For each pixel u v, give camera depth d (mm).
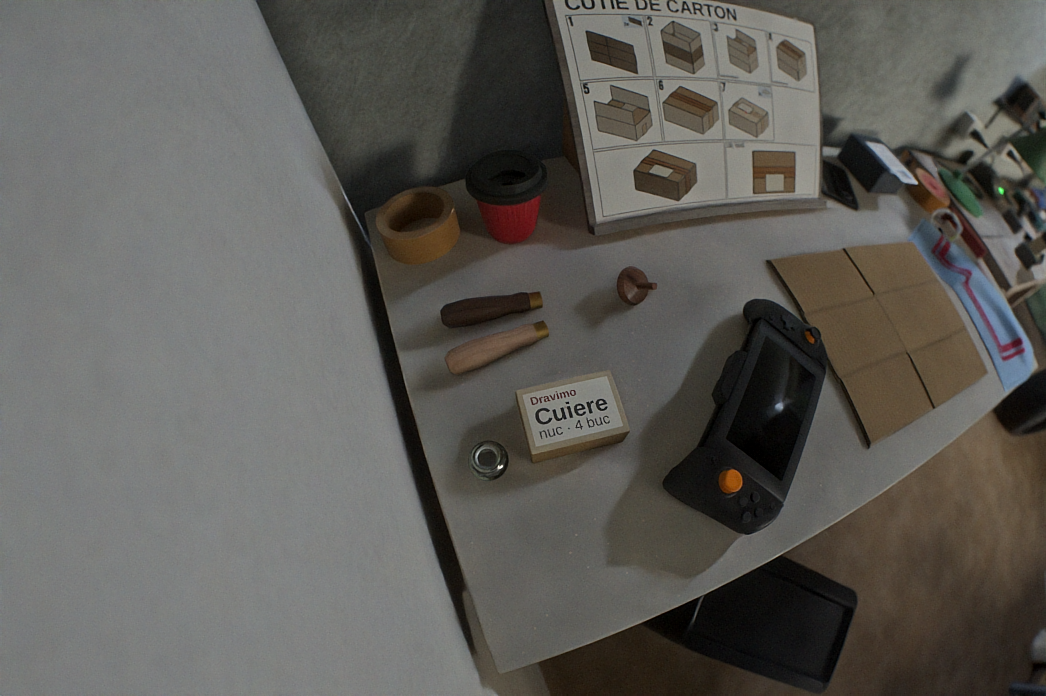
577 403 385
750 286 452
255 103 191
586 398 386
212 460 113
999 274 467
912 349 420
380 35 285
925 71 310
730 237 472
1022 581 982
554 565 387
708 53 310
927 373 411
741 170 432
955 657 961
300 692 115
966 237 463
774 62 314
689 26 282
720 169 428
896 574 1070
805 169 437
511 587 384
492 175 379
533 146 528
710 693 1036
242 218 166
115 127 62
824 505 387
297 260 245
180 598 80
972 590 1016
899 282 448
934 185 459
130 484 74
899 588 1057
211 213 134
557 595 381
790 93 348
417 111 411
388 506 303
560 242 472
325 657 141
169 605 76
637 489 400
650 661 1070
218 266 138
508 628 375
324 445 218
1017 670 878
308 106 340
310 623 141
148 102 76
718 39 294
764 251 466
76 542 52
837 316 433
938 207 472
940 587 1038
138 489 77
